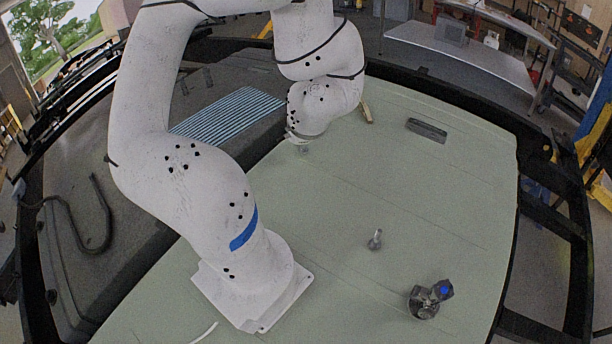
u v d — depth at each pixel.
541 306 0.654
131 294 0.354
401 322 0.319
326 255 0.408
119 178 0.185
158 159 0.170
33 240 0.477
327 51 0.286
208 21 4.471
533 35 1.126
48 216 0.481
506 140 0.577
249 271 0.253
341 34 0.285
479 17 2.359
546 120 1.603
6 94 2.656
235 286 0.285
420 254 0.393
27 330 0.198
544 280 0.734
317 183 0.514
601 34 1.498
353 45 0.298
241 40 1.164
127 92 0.186
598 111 0.724
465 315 0.305
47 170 1.564
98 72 1.416
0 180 1.185
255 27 3.405
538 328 0.284
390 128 0.619
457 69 2.167
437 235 0.413
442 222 0.428
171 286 0.373
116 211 0.481
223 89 0.812
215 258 0.210
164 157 0.166
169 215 0.167
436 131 0.605
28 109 3.698
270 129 0.647
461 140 0.579
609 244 0.674
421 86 0.792
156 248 0.463
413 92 0.741
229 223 0.182
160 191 0.163
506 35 2.710
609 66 0.537
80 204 0.501
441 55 2.419
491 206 0.438
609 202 0.780
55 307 0.289
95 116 2.111
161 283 0.376
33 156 0.651
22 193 0.516
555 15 2.039
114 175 0.190
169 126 0.693
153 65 0.198
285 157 0.570
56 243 0.415
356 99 0.380
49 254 0.389
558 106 1.419
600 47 1.679
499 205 0.436
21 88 3.150
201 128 0.661
